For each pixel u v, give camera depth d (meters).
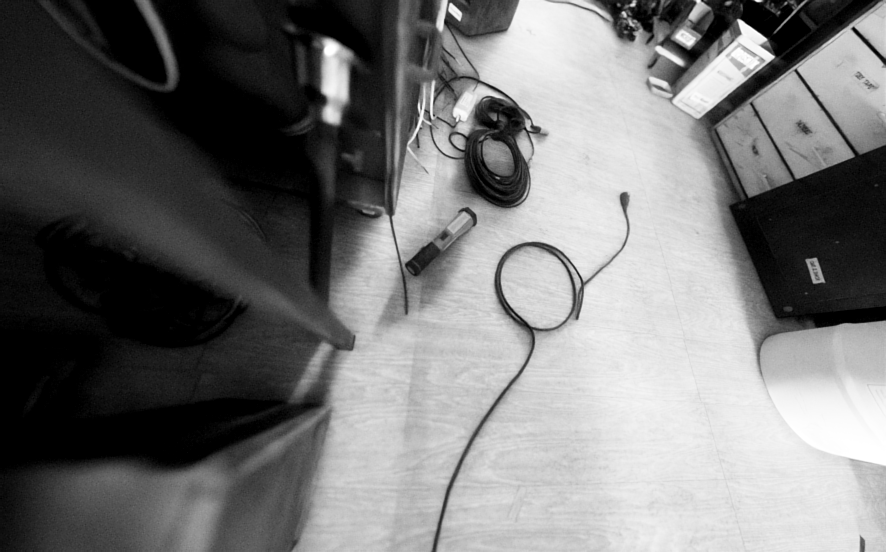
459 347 0.580
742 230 1.080
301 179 0.491
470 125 0.855
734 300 0.916
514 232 0.744
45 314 0.412
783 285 0.947
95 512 0.142
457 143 0.808
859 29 0.930
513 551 0.473
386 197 0.483
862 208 0.835
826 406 0.690
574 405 0.607
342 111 0.316
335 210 0.614
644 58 1.472
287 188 0.479
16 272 0.420
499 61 1.041
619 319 0.738
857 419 0.646
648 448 0.621
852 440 0.669
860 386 0.641
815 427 0.720
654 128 1.207
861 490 0.764
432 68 0.313
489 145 0.846
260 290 0.141
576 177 0.914
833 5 1.231
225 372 0.449
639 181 1.016
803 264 0.915
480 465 0.508
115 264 0.359
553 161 0.910
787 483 0.698
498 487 0.503
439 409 0.523
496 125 0.820
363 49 0.321
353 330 0.531
